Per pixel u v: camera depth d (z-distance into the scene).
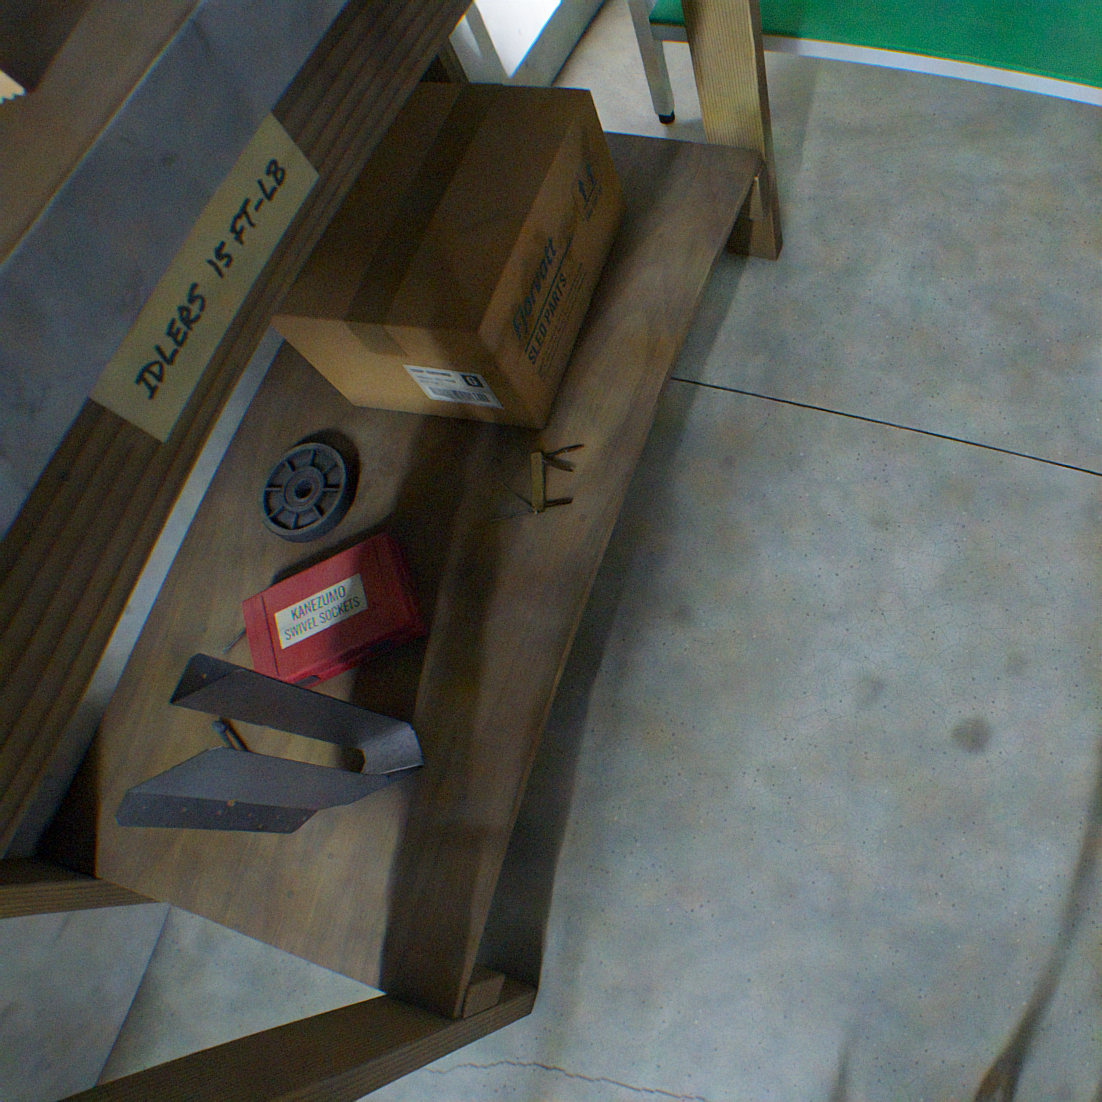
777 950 0.996
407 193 0.796
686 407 1.212
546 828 1.035
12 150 0.228
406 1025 0.690
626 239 1.016
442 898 0.781
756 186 1.084
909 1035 0.966
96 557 0.294
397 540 0.893
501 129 0.823
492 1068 0.945
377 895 0.780
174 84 0.247
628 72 1.433
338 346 0.800
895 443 1.196
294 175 0.342
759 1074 0.951
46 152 0.228
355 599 0.822
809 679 1.095
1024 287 1.281
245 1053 0.524
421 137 0.822
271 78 0.281
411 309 0.751
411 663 0.852
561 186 0.835
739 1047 0.960
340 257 0.773
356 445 0.930
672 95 1.350
